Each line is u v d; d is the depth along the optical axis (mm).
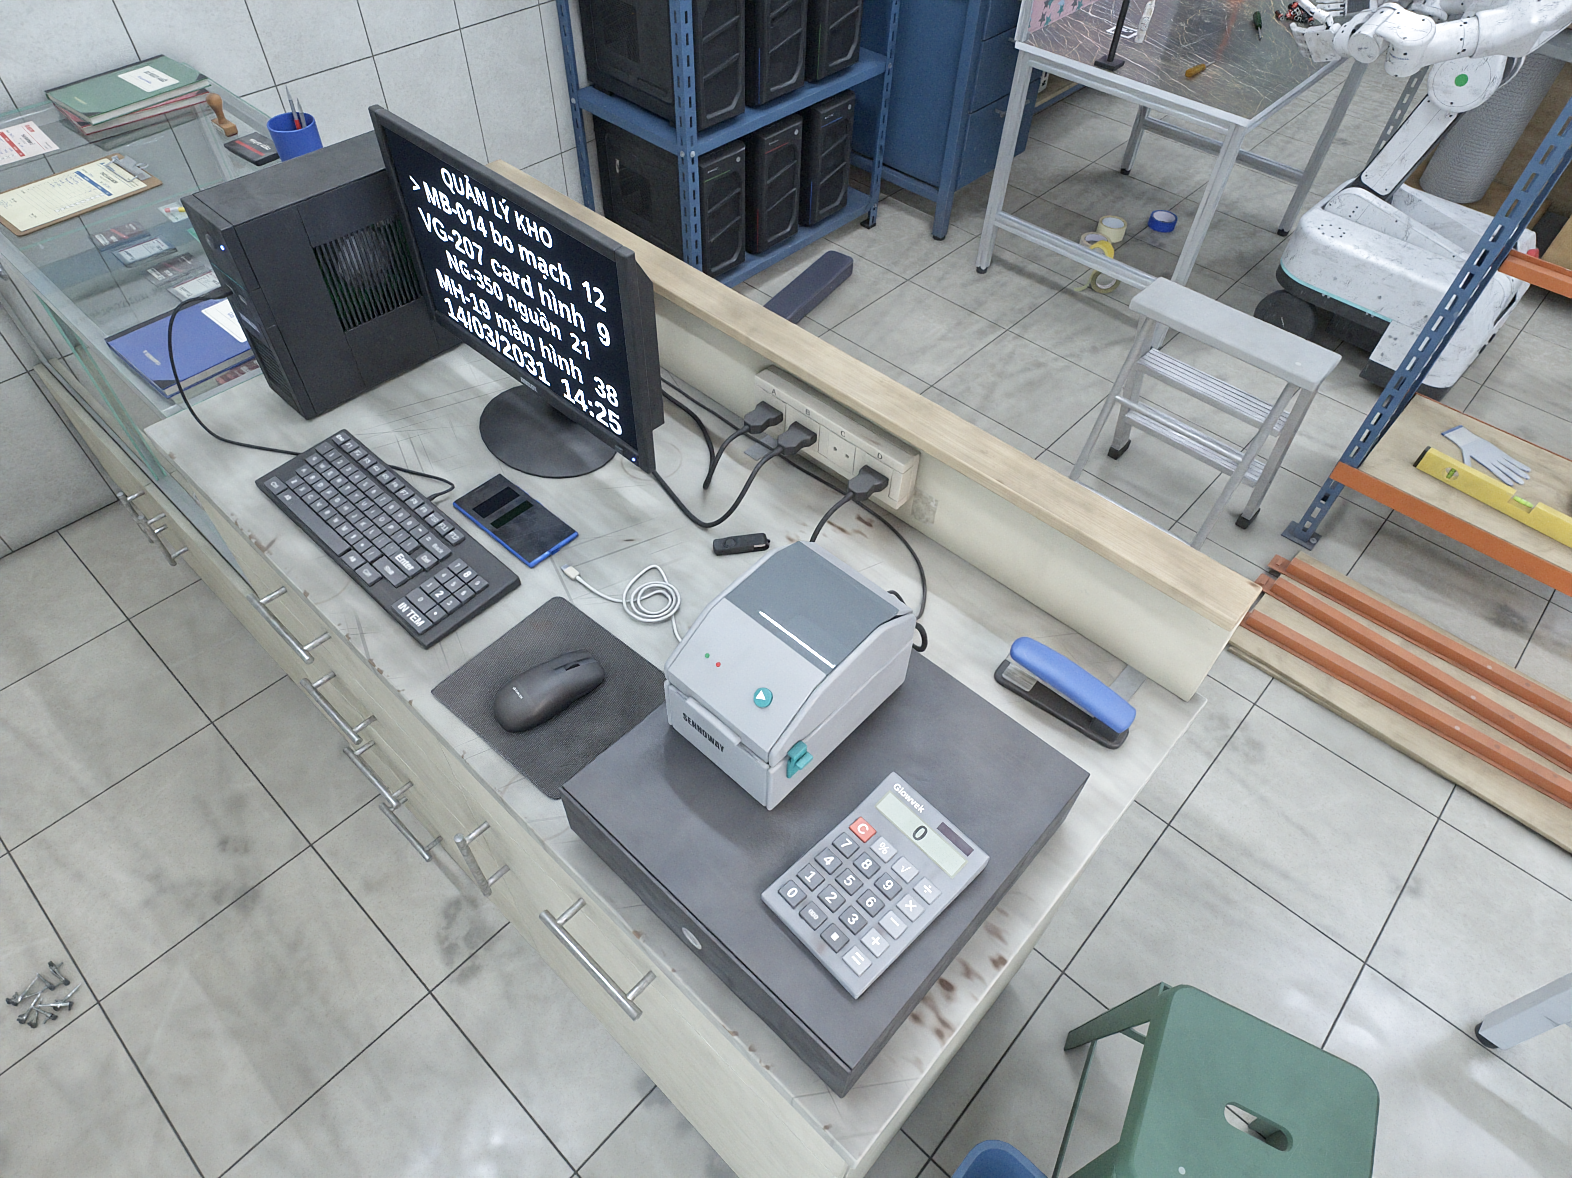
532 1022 1639
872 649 786
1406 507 2199
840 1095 743
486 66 2522
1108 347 2963
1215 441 2380
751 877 784
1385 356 2742
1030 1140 1545
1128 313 3087
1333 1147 1152
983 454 1023
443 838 1654
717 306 1188
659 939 844
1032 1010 1676
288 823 1863
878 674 836
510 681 980
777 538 1164
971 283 3175
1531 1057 1649
